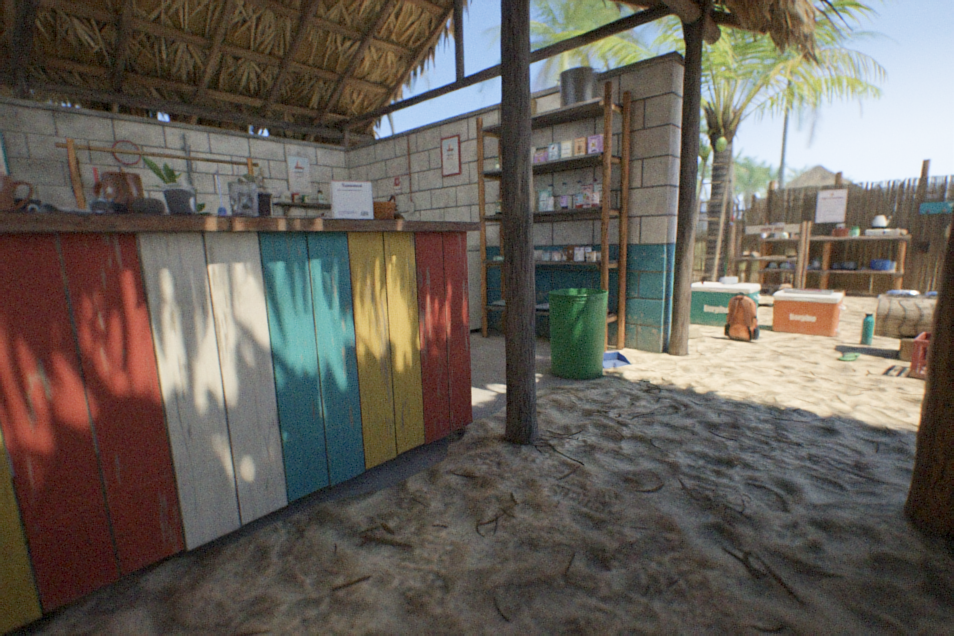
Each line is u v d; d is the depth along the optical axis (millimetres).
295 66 4951
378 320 1714
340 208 1635
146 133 4371
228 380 1344
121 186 1249
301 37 4548
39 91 4214
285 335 1456
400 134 5143
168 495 1258
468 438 2074
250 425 1403
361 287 1645
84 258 1080
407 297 1805
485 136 4354
